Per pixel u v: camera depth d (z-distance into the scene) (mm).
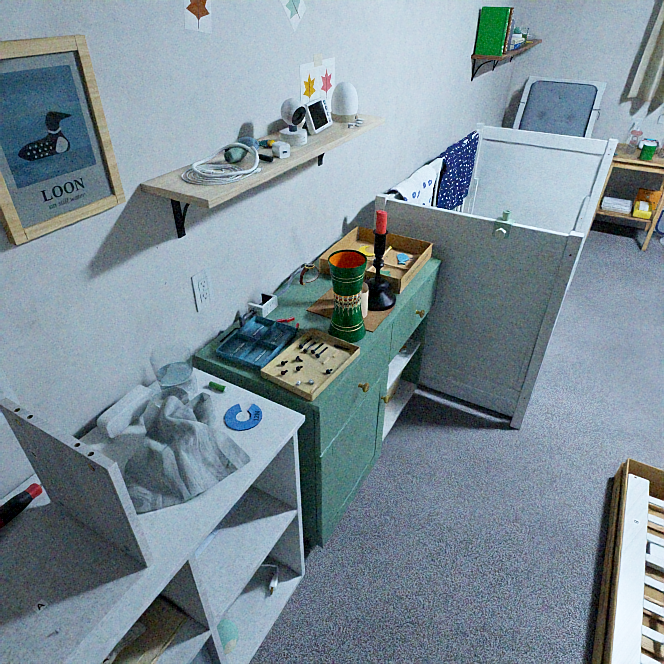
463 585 1585
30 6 788
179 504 973
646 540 1611
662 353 2576
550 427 2147
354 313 1384
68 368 1053
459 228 1807
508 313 1887
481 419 2185
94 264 1033
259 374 1309
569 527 1754
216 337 1444
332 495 1523
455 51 2556
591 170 2705
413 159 2486
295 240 1715
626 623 1400
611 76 3494
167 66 1046
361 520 1775
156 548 897
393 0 1821
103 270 1057
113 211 1036
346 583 1589
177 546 900
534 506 1824
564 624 1489
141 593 831
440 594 1561
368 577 1605
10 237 856
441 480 1918
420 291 1717
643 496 1745
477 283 1889
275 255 1632
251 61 1264
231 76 1218
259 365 1307
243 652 1409
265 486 1406
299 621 1495
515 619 1501
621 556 1564
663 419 2188
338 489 1560
